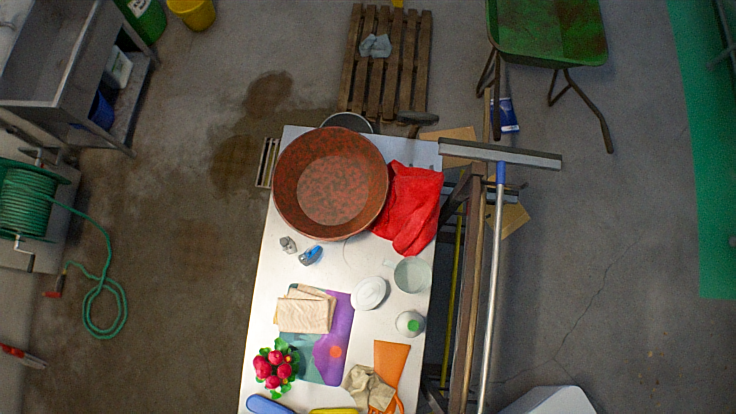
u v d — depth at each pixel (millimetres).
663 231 2259
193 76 2499
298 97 2454
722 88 2503
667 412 2007
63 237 2234
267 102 2448
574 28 2064
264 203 2304
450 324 1798
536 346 2118
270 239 1450
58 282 2178
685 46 2580
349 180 1495
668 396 2029
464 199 1428
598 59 1875
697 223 2269
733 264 2205
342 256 1436
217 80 2489
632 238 2251
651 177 2339
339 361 1351
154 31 2491
